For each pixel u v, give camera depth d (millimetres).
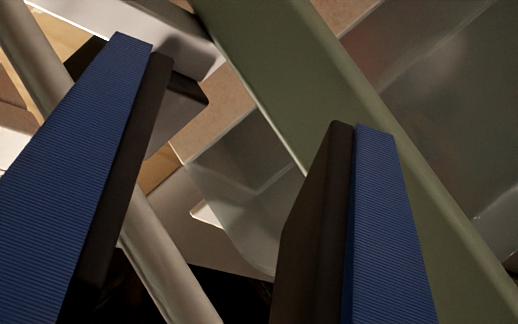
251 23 616
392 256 102
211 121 937
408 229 106
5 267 84
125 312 2633
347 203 109
